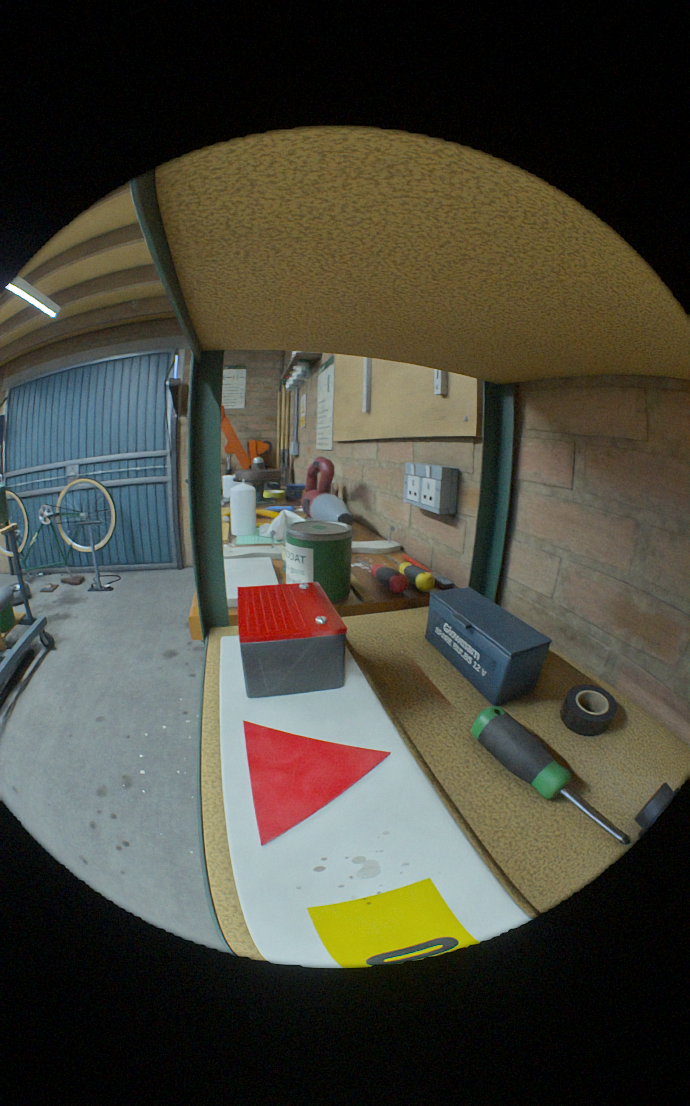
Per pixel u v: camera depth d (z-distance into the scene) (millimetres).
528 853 122
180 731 1199
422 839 147
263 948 56
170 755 1057
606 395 279
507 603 494
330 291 203
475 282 162
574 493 358
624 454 273
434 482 617
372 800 182
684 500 198
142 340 2462
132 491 2830
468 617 337
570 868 88
